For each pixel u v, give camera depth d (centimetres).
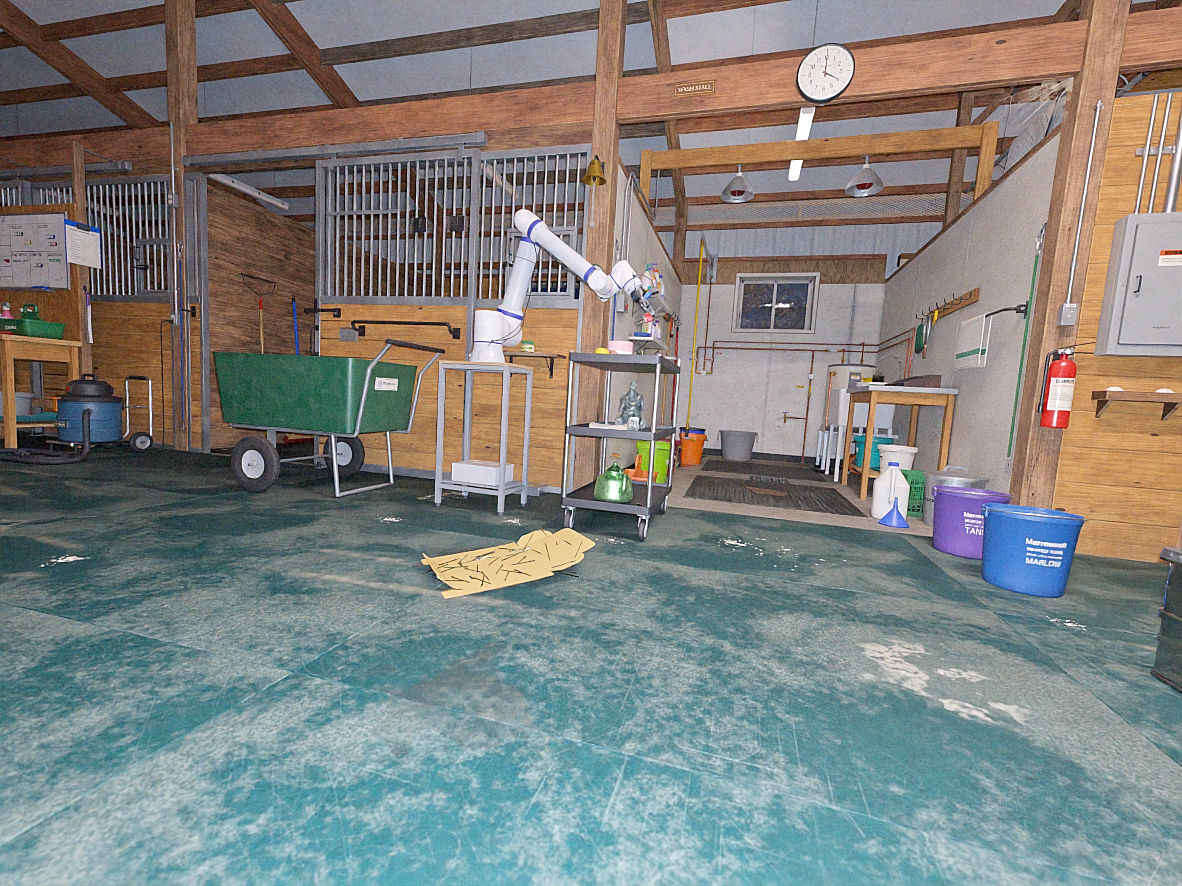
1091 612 190.1
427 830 79.2
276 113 638.8
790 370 652.6
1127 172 259.7
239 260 478.2
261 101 630.2
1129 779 101.4
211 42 562.2
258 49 561.1
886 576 216.3
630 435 241.4
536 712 109.6
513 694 115.6
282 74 587.4
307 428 299.7
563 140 337.7
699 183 652.0
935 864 79.0
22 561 178.3
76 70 607.8
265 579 173.5
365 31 521.7
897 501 316.8
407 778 89.3
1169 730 118.8
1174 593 139.9
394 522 254.6
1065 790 97.0
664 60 474.1
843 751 103.3
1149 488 266.2
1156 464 264.5
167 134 432.1
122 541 204.2
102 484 301.9
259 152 396.4
